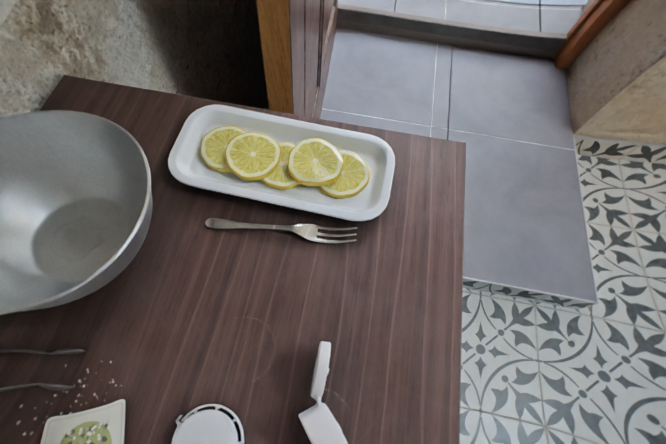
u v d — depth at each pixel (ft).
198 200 1.191
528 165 4.232
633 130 4.284
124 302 1.045
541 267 3.702
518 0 5.034
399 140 1.316
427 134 4.386
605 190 4.447
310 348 1.005
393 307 1.059
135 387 0.953
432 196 1.221
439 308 1.061
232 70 3.191
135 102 1.359
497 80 4.796
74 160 1.127
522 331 3.705
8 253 1.050
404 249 1.137
